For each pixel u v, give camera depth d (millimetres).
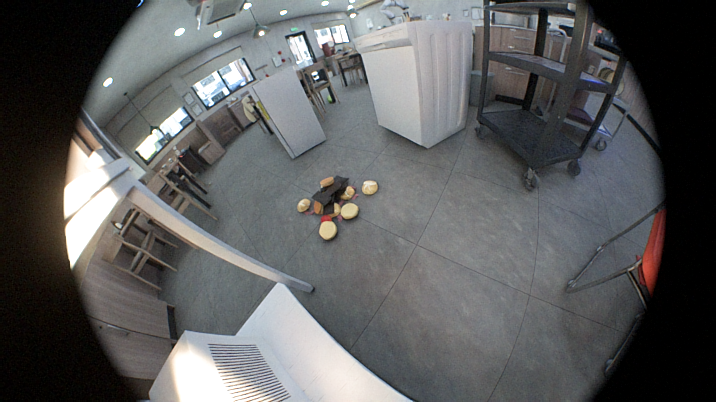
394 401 276
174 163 1320
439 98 949
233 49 2933
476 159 1022
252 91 1076
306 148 1687
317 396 311
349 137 1652
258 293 815
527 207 705
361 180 1179
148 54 913
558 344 298
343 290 734
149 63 1114
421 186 1003
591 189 578
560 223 579
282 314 505
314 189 1260
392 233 860
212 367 201
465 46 744
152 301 652
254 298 799
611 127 747
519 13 391
